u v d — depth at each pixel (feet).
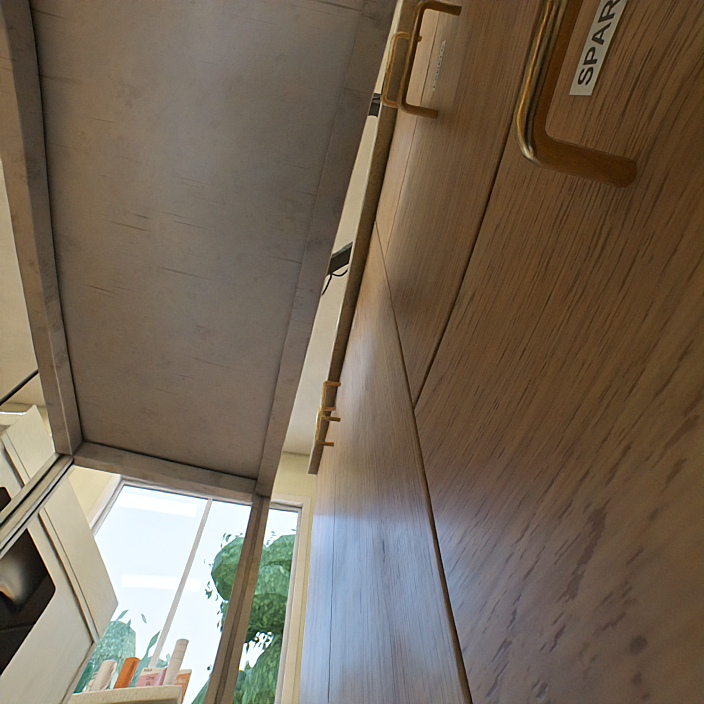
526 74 0.281
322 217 1.503
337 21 1.309
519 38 0.569
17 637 4.303
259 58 1.365
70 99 1.414
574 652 0.290
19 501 1.943
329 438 2.613
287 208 1.619
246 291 1.792
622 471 0.265
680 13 0.279
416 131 1.338
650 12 0.307
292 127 1.477
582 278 0.356
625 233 0.305
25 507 1.926
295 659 7.299
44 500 2.029
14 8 1.218
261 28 1.318
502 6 0.654
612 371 0.293
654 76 0.292
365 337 1.763
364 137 7.780
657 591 0.235
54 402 1.999
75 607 3.771
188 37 1.326
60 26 1.300
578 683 0.287
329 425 2.780
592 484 0.290
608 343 0.304
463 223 0.736
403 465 0.823
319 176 1.560
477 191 0.685
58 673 3.738
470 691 0.419
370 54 1.249
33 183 1.470
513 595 0.362
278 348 1.933
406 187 1.373
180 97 1.422
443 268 0.816
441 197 0.914
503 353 0.492
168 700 5.652
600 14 0.369
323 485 2.464
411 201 1.251
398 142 1.717
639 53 0.312
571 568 0.297
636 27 0.320
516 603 0.356
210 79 1.395
